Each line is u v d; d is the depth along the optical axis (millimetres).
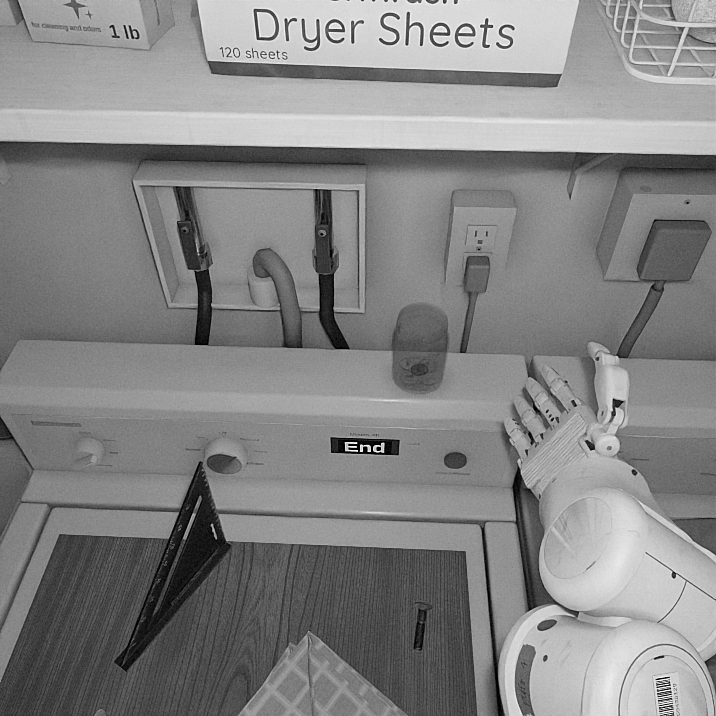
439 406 814
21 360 864
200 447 881
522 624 407
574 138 400
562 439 528
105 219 824
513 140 403
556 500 438
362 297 836
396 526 879
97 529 878
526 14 390
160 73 441
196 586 815
